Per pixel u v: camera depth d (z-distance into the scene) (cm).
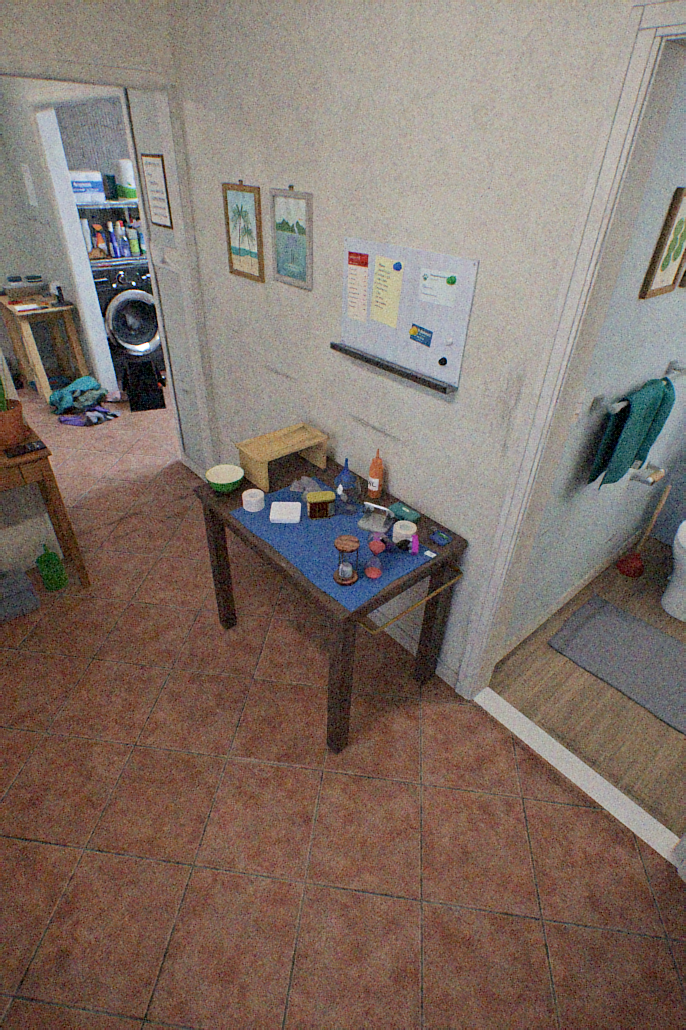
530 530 168.9
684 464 285.8
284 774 187.2
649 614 259.8
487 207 134.1
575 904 157.3
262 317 229.9
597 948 148.6
